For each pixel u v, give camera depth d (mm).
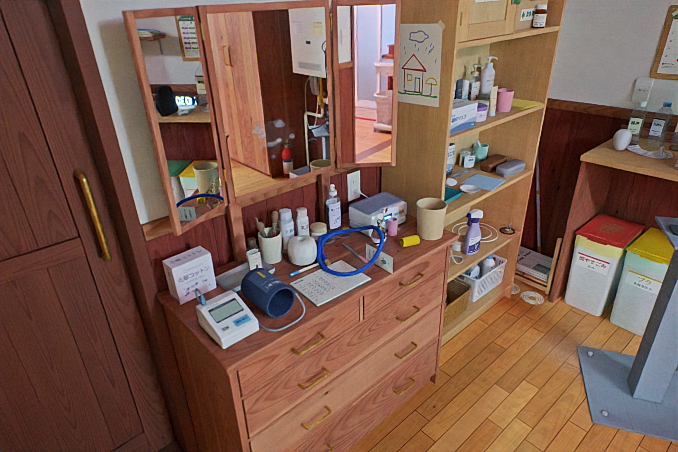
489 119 1856
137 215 1294
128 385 1596
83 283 1373
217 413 1369
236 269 1494
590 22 2332
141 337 1555
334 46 1485
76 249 1319
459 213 2502
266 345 1188
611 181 2496
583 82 2444
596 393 1956
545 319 2405
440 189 1732
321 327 1349
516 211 2351
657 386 1875
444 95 1580
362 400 1651
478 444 1767
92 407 1531
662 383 1862
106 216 1343
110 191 1277
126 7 1119
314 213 1771
